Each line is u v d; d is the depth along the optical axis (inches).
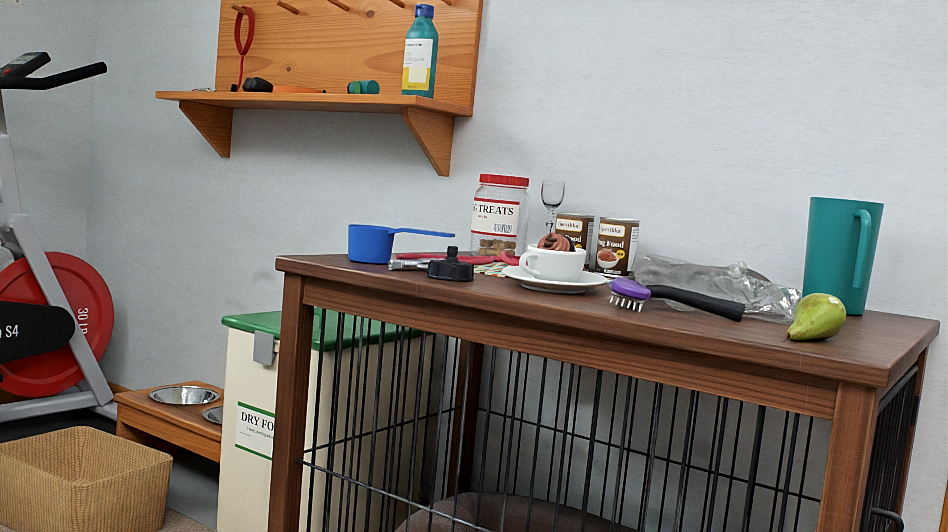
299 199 86.91
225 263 93.96
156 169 100.77
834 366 35.25
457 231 75.59
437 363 77.36
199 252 96.54
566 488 68.34
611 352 42.10
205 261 95.97
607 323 41.23
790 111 58.80
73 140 106.78
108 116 106.30
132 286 104.37
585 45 67.75
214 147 91.33
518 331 45.19
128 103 103.72
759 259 60.40
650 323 40.06
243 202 91.91
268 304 90.12
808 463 58.85
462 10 73.60
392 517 73.01
